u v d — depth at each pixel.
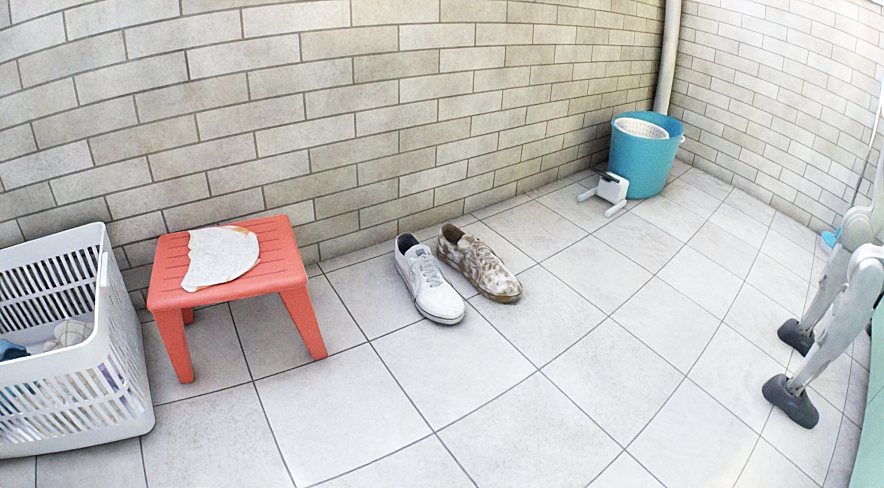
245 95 0.770
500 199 1.259
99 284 0.524
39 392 0.388
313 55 0.801
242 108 0.778
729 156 1.256
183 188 0.782
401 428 0.585
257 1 0.704
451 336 0.775
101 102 0.636
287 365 0.716
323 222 0.977
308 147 0.880
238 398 0.637
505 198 1.270
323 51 0.808
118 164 0.695
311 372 0.702
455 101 1.016
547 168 1.323
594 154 1.455
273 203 0.894
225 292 0.593
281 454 0.537
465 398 0.632
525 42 1.051
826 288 0.421
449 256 0.977
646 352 0.649
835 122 0.717
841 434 0.219
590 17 1.146
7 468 0.366
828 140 0.763
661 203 1.186
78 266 0.720
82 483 0.406
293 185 0.900
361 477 0.500
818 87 0.769
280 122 0.827
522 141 1.202
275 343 0.768
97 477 0.427
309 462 0.525
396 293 0.905
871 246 0.249
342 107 0.879
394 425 0.591
